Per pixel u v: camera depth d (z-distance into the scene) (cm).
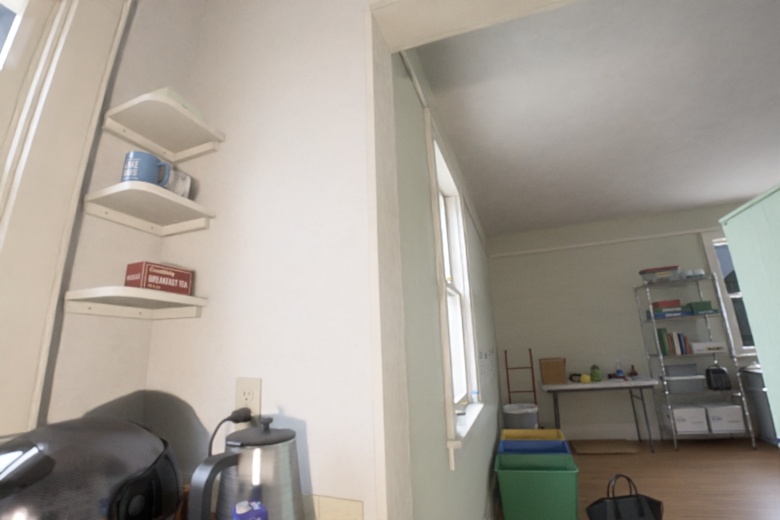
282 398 72.6
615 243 456.8
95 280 78.8
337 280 75.1
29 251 65.4
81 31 79.2
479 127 254.7
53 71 72.8
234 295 83.6
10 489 37.3
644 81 207.3
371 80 85.7
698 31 170.0
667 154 296.2
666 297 420.3
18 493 37.7
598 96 221.6
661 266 430.6
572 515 217.6
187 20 114.6
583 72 200.5
